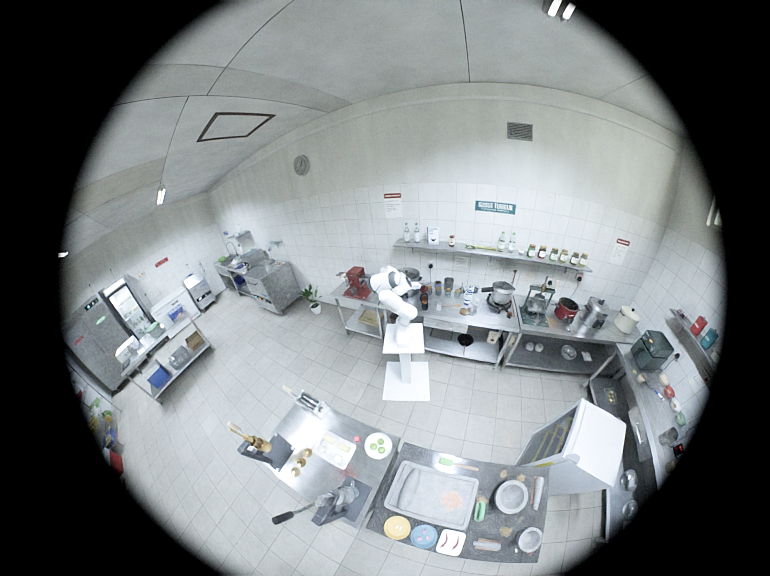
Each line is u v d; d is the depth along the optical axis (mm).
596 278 1383
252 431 1428
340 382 2061
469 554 312
